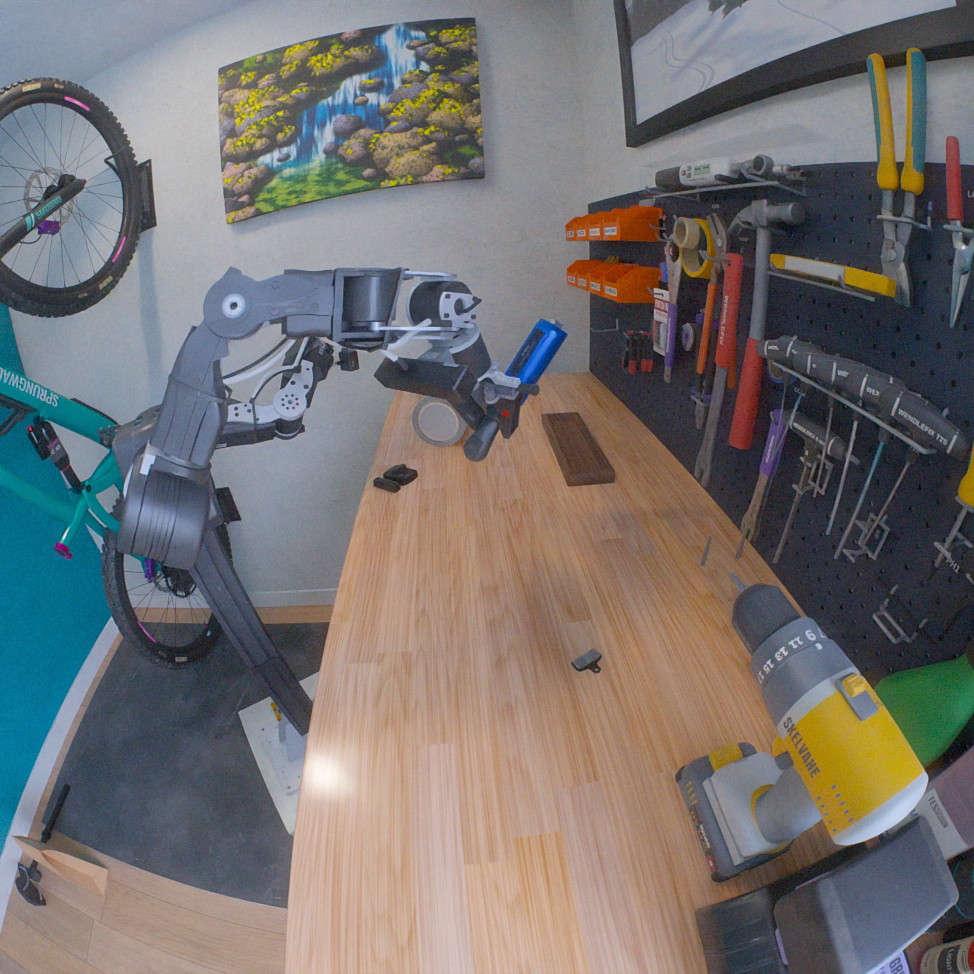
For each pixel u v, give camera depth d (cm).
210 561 52.5
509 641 47.7
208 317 30.2
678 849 25.5
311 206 105.0
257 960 55.7
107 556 86.4
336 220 108.8
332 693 41.6
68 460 72.5
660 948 18.2
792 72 25.8
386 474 79.8
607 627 48.3
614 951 18.6
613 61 68.6
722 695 38.2
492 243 119.0
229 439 62.1
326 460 150.2
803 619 21.6
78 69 45.0
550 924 21.3
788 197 36.1
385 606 53.0
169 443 32.1
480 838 28.4
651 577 54.8
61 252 87.6
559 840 27.9
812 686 17.8
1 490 94.6
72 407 72.6
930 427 21.4
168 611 175.9
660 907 21.3
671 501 69.5
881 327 29.0
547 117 98.1
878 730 13.9
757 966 12.3
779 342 37.1
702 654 43.2
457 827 29.3
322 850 26.4
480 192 110.0
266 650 64.6
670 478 75.7
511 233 117.9
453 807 31.0
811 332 39.5
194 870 75.1
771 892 16.3
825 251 33.5
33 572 109.2
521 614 51.1
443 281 42.8
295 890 22.7
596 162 98.6
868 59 14.6
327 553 171.4
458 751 36.0
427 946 19.8
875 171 22.6
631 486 74.1
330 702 40.5
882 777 11.9
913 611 27.7
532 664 44.7
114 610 85.8
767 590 24.8
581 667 43.4
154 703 128.2
